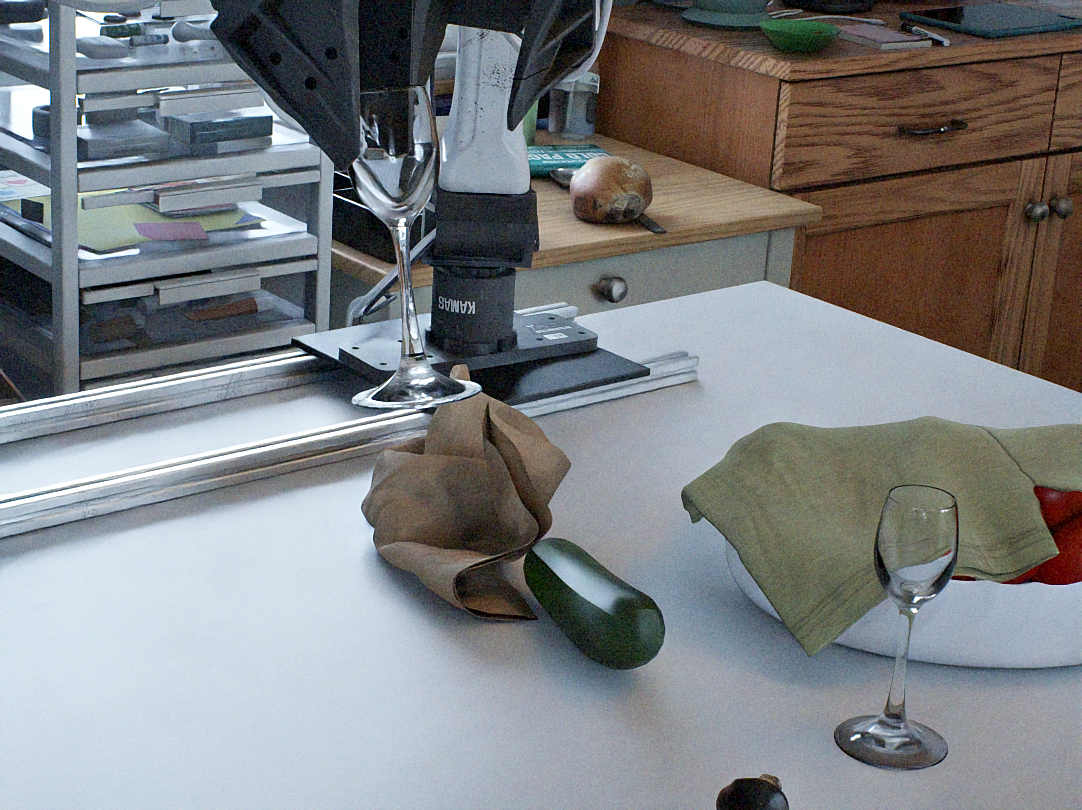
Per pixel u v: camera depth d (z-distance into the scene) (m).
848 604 1.228
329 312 2.541
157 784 1.097
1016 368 3.358
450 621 1.295
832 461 1.328
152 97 2.188
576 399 1.657
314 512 1.438
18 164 2.228
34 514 1.381
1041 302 3.347
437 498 1.383
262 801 1.087
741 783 1.067
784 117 2.882
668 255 2.679
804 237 2.970
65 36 2.114
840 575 1.237
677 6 3.164
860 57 2.911
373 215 2.423
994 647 1.252
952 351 1.852
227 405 1.619
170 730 1.150
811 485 1.311
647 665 1.256
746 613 1.331
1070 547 1.306
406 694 1.204
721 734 1.183
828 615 1.232
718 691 1.231
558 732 1.174
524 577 1.361
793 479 1.315
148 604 1.291
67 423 1.545
